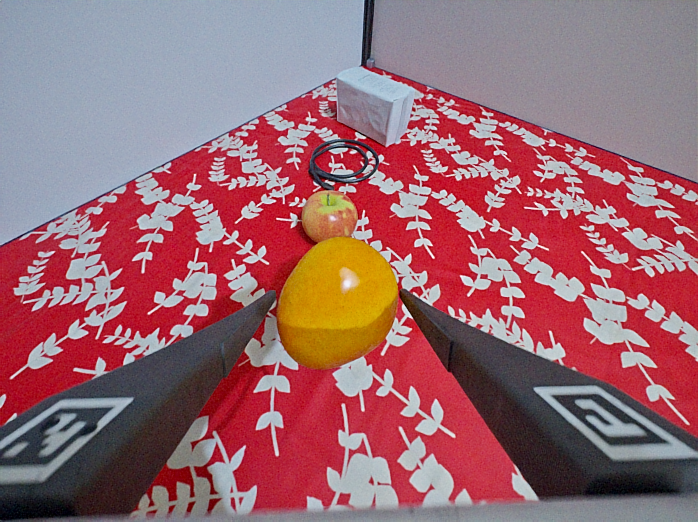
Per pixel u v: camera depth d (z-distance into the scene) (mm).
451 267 331
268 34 459
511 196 405
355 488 211
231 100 478
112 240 356
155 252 345
